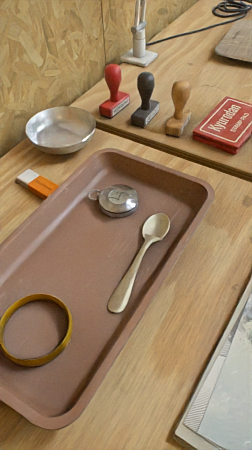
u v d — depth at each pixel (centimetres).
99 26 66.3
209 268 40.9
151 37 84.0
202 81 66.9
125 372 33.8
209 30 80.9
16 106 56.2
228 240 43.4
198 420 30.0
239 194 48.2
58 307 37.8
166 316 37.3
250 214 45.9
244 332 34.7
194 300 38.4
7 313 36.3
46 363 34.2
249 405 30.6
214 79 67.3
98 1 63.6
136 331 36.4
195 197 46.5
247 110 57.6
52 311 37.6
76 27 61.2
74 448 30.0
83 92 69.6
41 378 33.3
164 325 36.7
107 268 40.8
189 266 41.1
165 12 85.3
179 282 39.8
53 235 44.0
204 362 34.2
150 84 54.4
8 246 40.1
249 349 33.6
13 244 40.6
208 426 29.7
